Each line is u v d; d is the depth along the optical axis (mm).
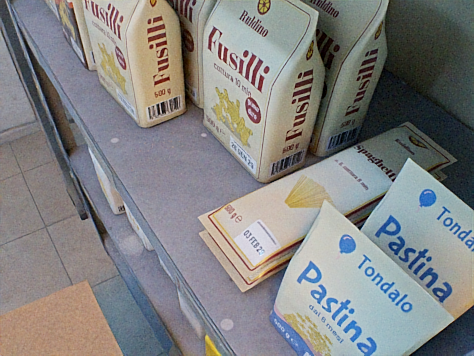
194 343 798
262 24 384
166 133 533
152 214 451
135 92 490
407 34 618
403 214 306
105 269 1478
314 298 287
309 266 284
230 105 460
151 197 466
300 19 352
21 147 1834
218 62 435
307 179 419
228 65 423
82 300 602
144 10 413
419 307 235
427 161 449
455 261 281
